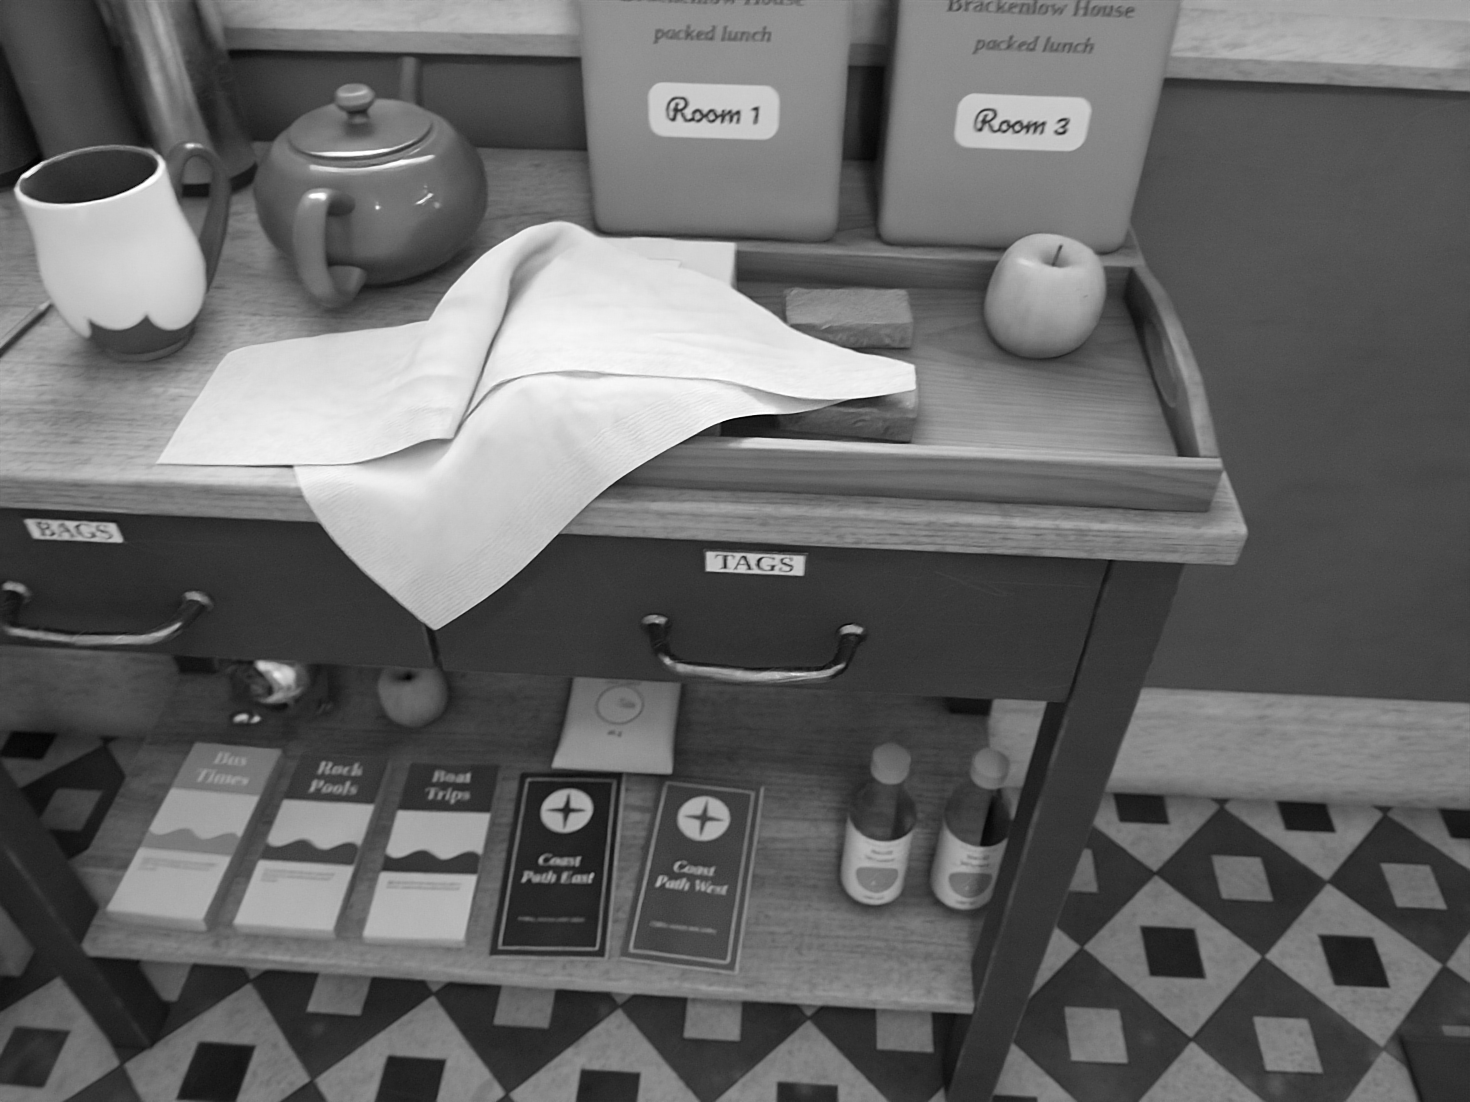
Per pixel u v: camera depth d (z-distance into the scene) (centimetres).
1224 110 98.2
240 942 116.2
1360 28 92.2
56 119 91.9
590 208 95.6
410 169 80.3
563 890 120.5
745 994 113.7
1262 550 130.4
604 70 83.5
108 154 76.0
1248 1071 129.9
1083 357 79.1
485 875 122.1
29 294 85.4
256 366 77.5
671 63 83.1
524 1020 133.7
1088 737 84.4
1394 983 137.5
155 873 119.0
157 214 73.3
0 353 79.4
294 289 86.0
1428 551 129.0
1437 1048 131.3
